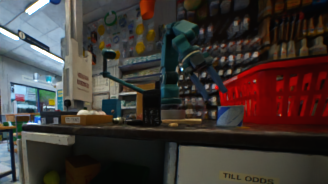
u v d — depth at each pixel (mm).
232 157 272
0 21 2910
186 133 312
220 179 286
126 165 736
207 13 1970
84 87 944
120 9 2665
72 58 808
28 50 4328
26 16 2804
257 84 457
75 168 620
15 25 3076
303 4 1314
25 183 688
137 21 2302
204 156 299
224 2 1739
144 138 365
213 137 285
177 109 592
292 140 222
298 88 393
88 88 995
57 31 3382
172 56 582
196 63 389
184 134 314
